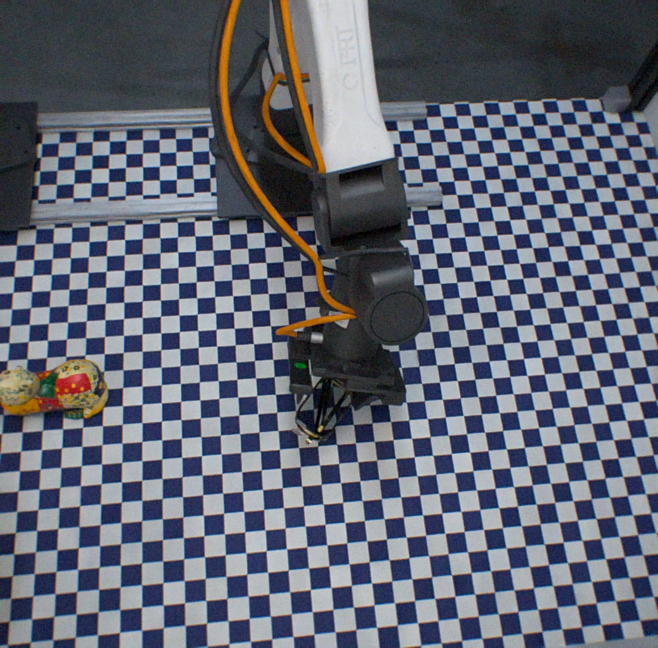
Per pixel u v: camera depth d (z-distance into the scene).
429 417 0.851
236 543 0.779
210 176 0.961
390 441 0.837
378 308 0.591
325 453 0.825
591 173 1.009
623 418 0.869
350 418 0.844
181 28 2.089
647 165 1.022
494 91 2.082
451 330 0.898
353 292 0.624
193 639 0.739
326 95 0.576
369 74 0.576
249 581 0.765
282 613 0.755
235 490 0.802
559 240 0.962
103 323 0.868
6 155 0.908
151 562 0.765
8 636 0.728
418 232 0.951
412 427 0.845
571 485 0.832
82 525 0.775
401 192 0.617
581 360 0.895
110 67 2.014
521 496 0.823
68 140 0.967
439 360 0.881
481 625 0.765
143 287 0.890
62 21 2.066
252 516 0.792
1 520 0.771
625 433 0.862
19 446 0.803
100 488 0.792
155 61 2.034
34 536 0.767
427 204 0.961
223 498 0.797
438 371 0.875
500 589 0.781
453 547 0.795
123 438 0.815
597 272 0.947
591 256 0.956
